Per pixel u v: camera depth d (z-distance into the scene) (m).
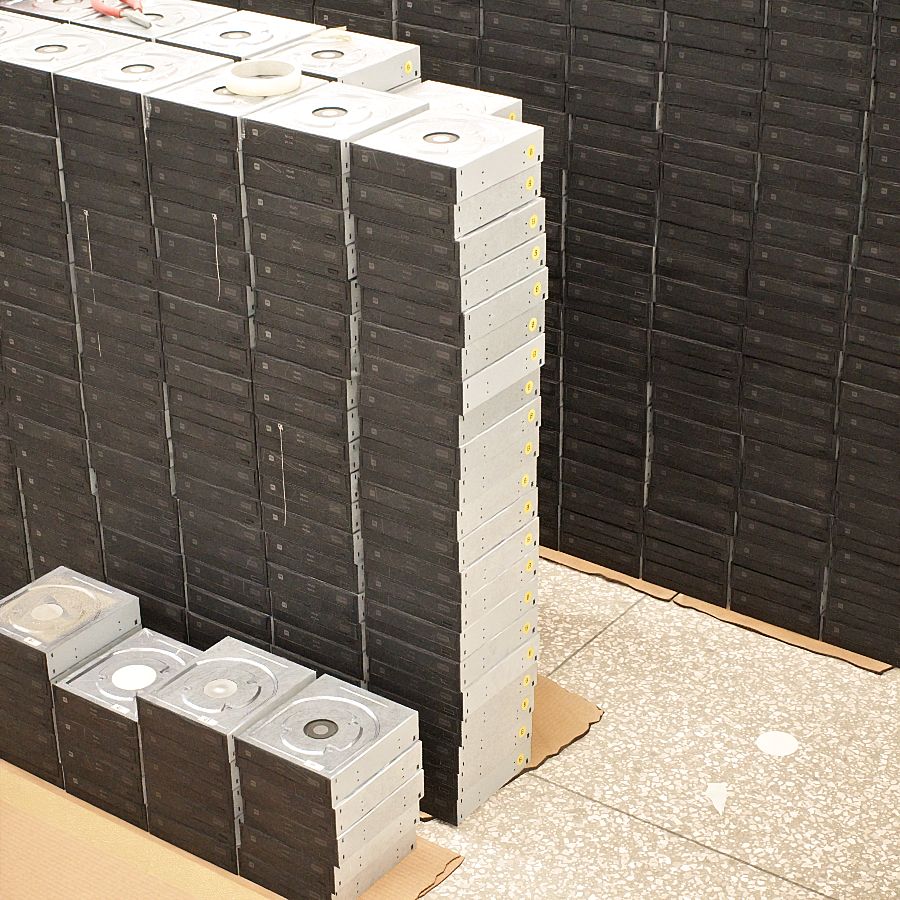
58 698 2.620
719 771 2.732
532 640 2.629
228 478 2.624
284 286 2.431
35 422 2.810
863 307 2.738
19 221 2.671
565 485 3.171
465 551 2.445
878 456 2.813
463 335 2.296
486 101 2.548
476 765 2.620
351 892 2.485
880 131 2.627
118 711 2.566
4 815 2.654
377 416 2.419
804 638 3.008
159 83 2.487
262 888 2.519
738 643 3.009
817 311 2.781
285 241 2.399
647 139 2.839
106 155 2.527
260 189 2.395
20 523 2.922
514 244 2.342
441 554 2.449
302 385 2.473
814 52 2.638
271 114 2.385
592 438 3.103
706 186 2.810
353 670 2.619
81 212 2.593
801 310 2.796
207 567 2.716
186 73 2.522
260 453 2.565
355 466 2.491
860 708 2.858
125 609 2.711
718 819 2.641
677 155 2.820
